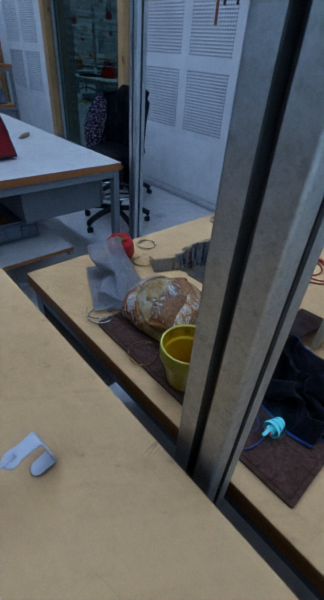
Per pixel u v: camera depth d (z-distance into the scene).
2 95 3.243
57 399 0.428
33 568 0.288
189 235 1.167
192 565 0.298
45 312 0.953
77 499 0.335
